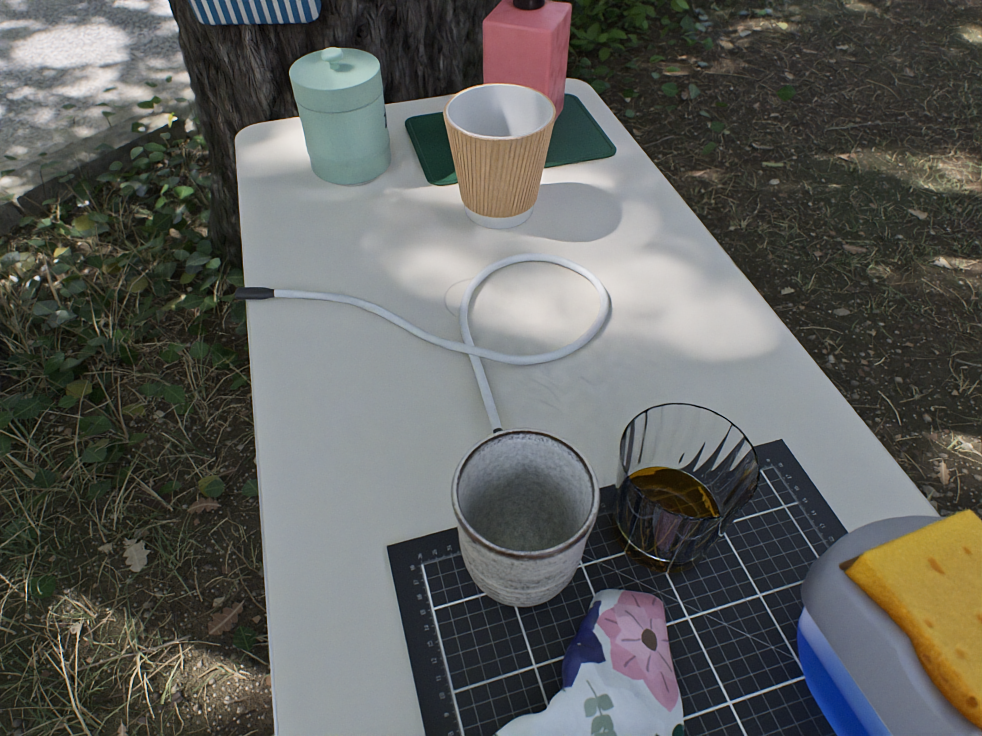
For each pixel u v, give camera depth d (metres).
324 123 0.674
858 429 0.510
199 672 1.023
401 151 0.773
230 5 0.918
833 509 0.466
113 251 1.701
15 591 1.056
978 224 1.757
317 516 0.466
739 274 0.627
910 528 0.353
